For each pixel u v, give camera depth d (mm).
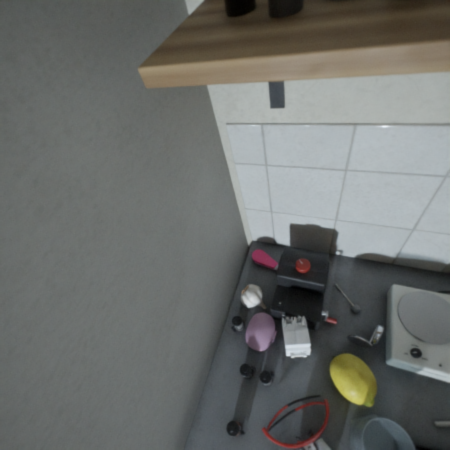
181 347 516
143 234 355
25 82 199
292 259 612
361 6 216
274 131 476
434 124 383
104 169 279
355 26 197
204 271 563
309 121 444
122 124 292
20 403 233
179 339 503
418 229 553
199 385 640
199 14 299
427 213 512
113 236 306
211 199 540
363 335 601
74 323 274
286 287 633
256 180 594
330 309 649
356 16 207
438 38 163
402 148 424
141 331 385
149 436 454
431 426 491
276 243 783
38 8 199
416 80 349
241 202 686
